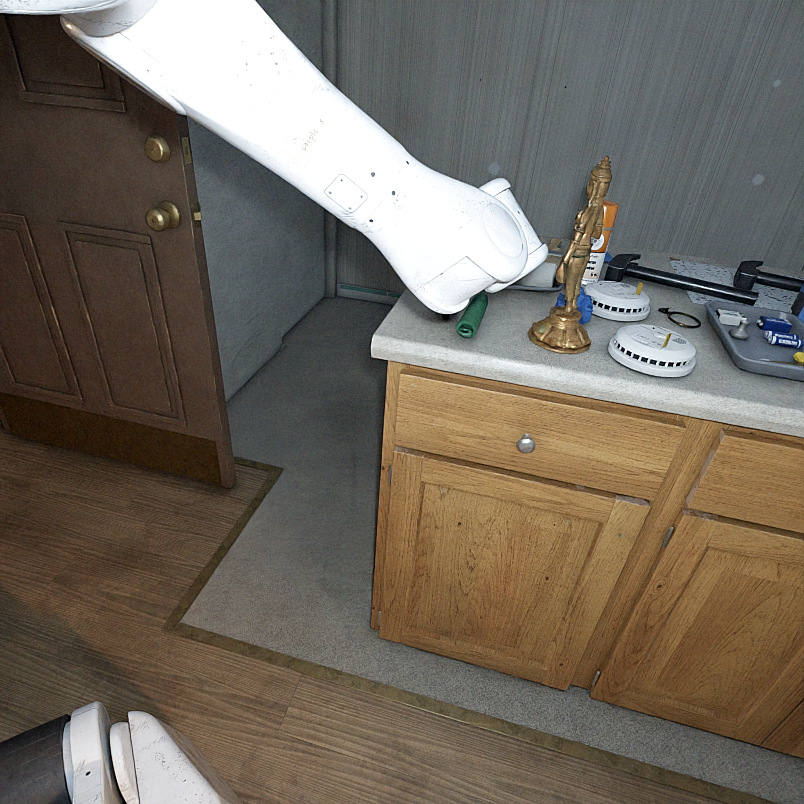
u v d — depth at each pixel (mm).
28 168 1338
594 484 879
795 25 2135
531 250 524
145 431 1747
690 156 2456
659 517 905
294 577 1521
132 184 1287
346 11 2506
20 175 1355
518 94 2503
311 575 1531
